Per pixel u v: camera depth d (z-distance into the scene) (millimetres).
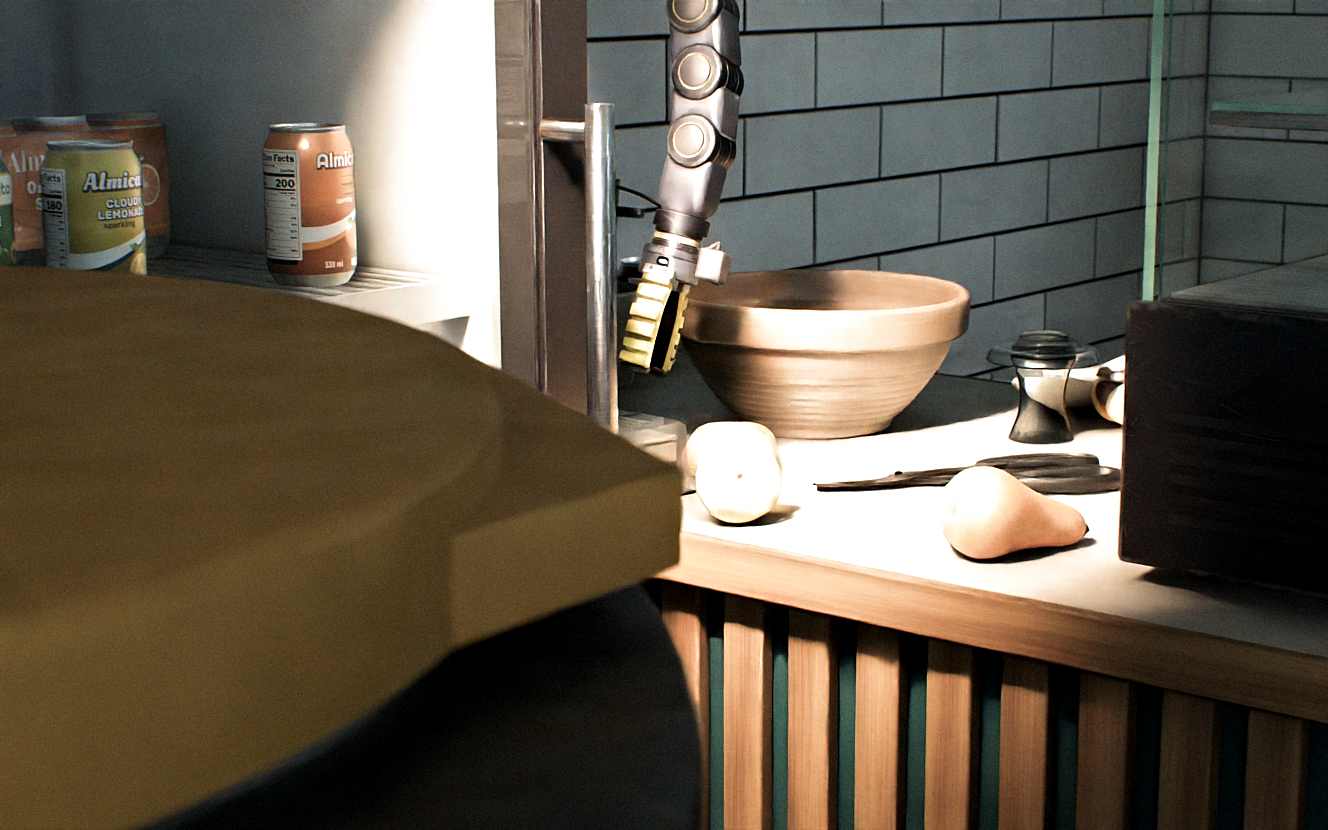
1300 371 1477
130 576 348
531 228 1633
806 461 1975
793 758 1725
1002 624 1557
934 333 2013
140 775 344
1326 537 1484
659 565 485
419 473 421
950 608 1583
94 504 393
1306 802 1478
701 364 2066
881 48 3071
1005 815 1610
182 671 349
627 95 2677
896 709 1657
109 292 642
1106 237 3625
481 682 447
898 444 2044
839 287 2234
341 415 469
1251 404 1502
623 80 2668
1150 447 1555
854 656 1693
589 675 451
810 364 1994
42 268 692
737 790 1765
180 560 357
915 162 3172
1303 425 1481
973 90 3265
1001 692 1596
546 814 378
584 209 1664
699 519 1772
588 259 1602
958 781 1631
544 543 453
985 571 1621
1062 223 3515
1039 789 1588
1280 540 1504
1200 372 1522
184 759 351
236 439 446
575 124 1595
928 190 3205
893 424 2131
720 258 1831
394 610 404
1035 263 3463
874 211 3106
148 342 558
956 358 3319
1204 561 1542
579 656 463
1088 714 1554
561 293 1656
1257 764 1478
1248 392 1502
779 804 1762
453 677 448
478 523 440
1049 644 1536
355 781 393
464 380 508
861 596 1630
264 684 366
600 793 387
